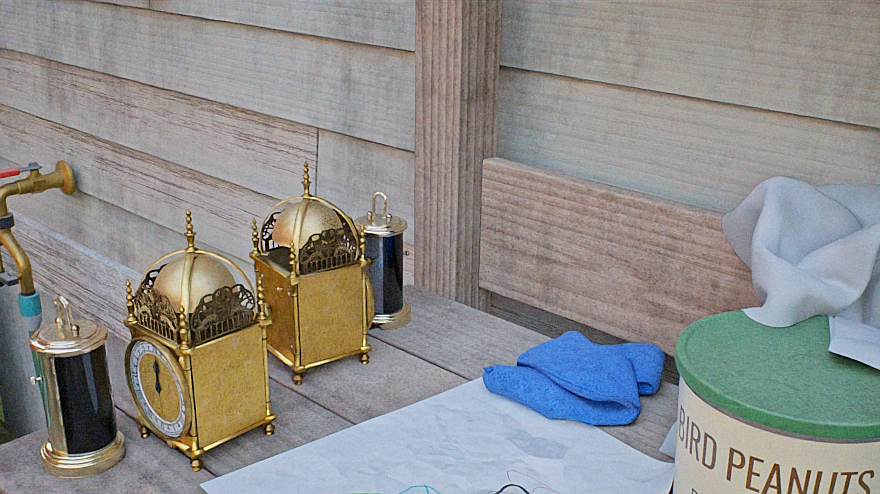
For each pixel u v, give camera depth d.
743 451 0.547
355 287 0.802
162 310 0.651
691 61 0.832
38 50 1.696
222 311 0.661
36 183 1.658
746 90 0.802
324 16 1.148
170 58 1.410
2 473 0.671
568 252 0.895
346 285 0.796
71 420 0.658
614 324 0.880
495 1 0.895
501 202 0.937
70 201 1.780
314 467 0.681
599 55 0.895
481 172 0.946
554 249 0.906
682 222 0.802
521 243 0.933
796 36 0.766
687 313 0.822
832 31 0.746
